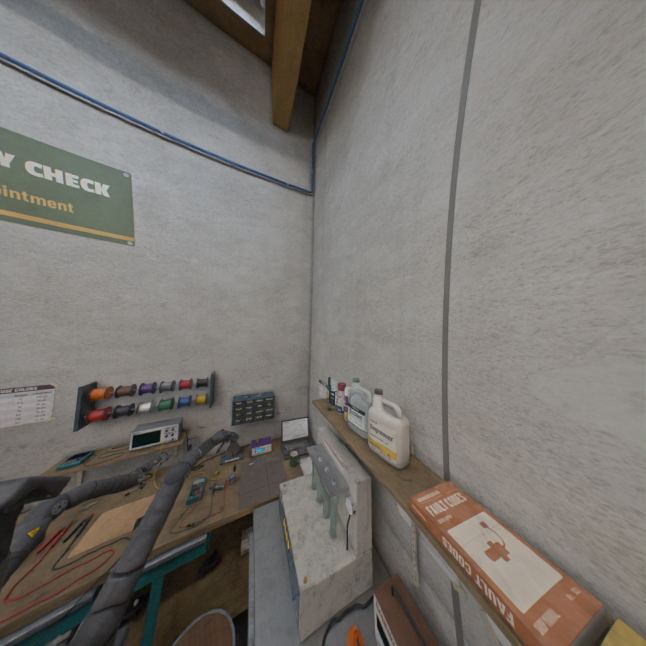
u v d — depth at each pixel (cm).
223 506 142.0
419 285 92.6
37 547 130.0
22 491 63.4
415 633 82.0
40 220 152.7
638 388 46.4
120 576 80.0
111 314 165.1
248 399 192.6
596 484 51.1
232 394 201.1
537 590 48.9
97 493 108.8
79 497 102.0
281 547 118.3
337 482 110.8
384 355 113.5
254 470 172.7
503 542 56.7
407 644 79.7
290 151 225.1
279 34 171.1
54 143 156.7
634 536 48.3
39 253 152.4
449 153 83.5
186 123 186.3
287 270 224.0
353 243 149.1
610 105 52.3
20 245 149.7
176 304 181.4
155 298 175.5
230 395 200.3
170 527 131.1
